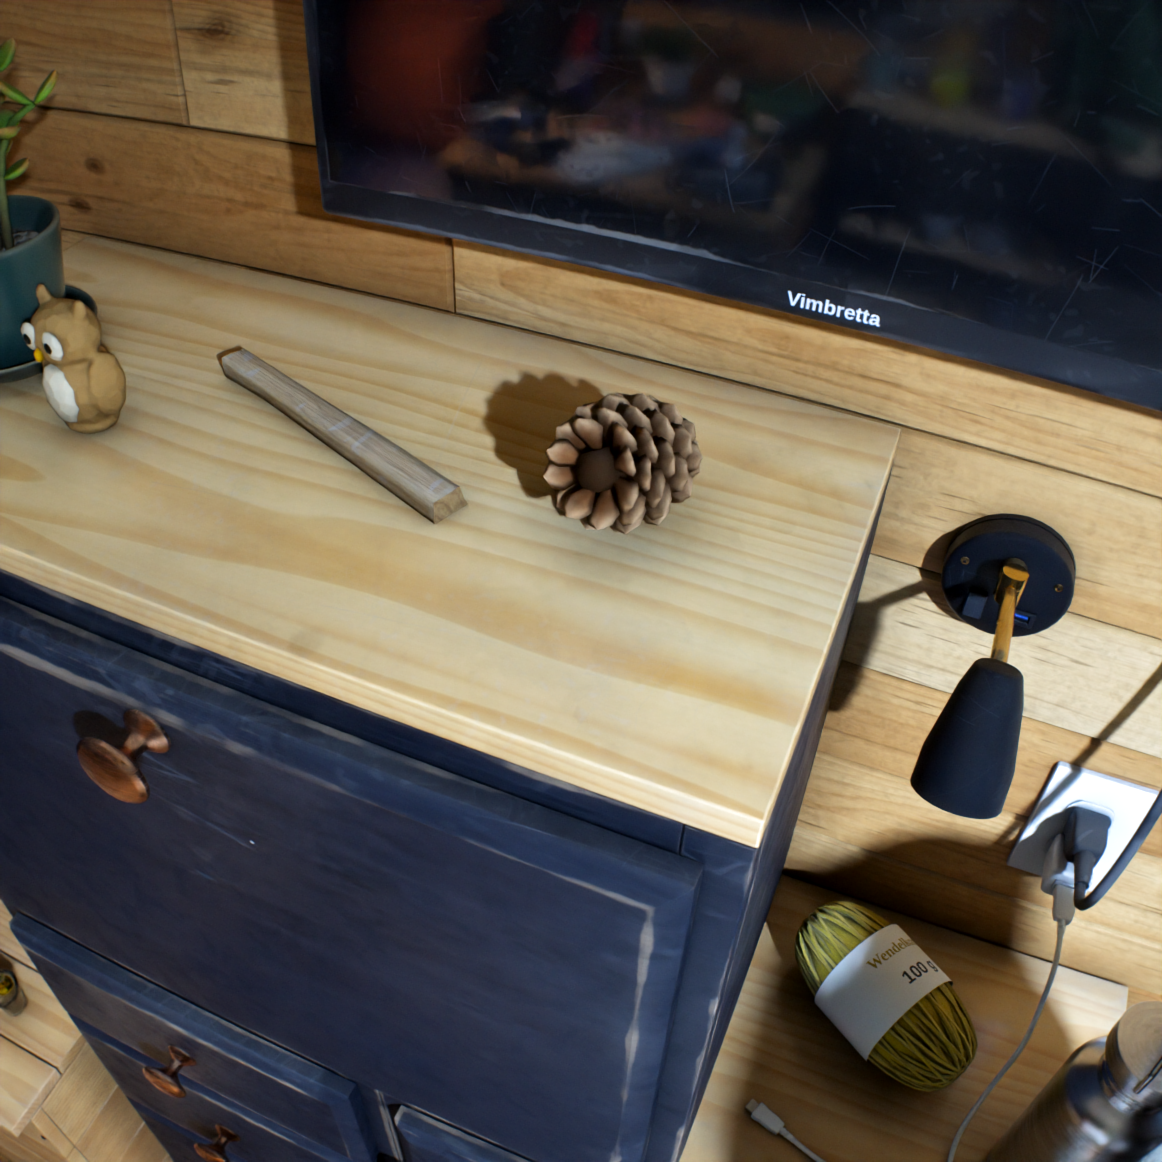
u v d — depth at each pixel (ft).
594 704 1.453
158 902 2.122
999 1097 2.468
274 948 2.022
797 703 1.469
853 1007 2.424
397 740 1.520
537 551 1.668
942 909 2.774
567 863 1.443
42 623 1.677
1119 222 1.380
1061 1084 1.998
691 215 1.614
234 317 2.146
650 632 1.554
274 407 1.919
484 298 2.133
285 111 2.023
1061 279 1.460
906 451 1.993
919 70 1.360
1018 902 2.653
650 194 1.617
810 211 1.541
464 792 1.488
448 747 1.482
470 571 1.630
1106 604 2.026
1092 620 2.071
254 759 1.578
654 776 1.371
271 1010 2.263
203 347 2.060
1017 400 1.845
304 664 1.490
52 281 1.920
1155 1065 1.743
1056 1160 2.026
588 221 1.684
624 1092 1.832
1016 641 2.162
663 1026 1.660
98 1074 3.554
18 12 2.091
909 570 2.160
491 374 2.021
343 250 2.184
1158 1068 1.737
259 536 1.666
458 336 2.116
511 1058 1.919
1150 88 1.261
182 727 1.606
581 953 1.568
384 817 1.535
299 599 1.570
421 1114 2.512
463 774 1.510
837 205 1.520
